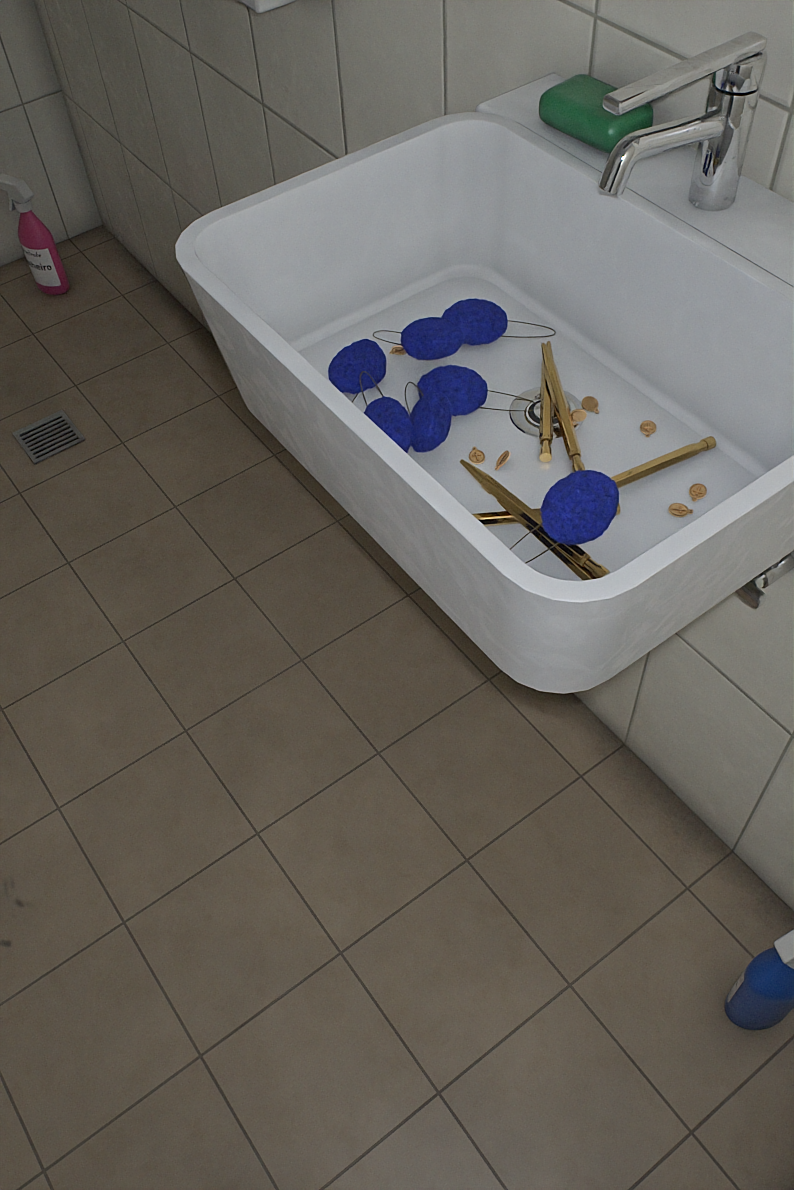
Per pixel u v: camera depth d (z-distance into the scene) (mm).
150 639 1574
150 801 1405
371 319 890
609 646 607
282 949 1273
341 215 830
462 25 954
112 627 1591
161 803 1403
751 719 1137
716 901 1288
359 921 1291
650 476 762
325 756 1437
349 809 1386
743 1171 1106
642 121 793
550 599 540
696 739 1259
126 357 1991
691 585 616
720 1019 1202
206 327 2031
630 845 1338
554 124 819
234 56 1358
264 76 1318
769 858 1258
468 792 1394
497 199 876
